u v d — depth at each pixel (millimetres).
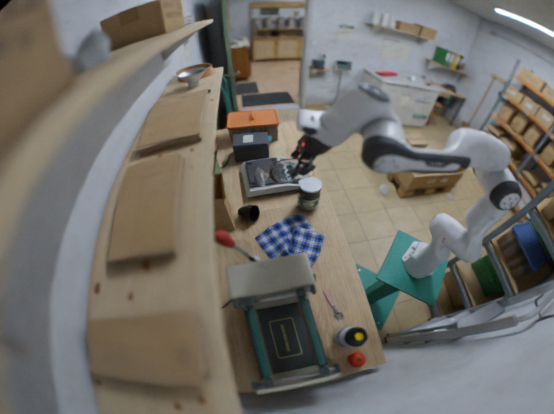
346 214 2121
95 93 101
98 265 340
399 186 2360
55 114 67
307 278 574
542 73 1114
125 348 244
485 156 392
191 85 754
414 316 1598
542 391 106
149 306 310
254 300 547
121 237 348
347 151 2646
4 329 95
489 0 583
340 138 472
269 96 3479
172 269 348
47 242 227
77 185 317
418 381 427
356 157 2590
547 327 286
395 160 399
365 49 2345
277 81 3953
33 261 189
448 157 388
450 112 3349
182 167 474
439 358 559
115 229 357
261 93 3563
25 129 61
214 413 227
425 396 318
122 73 130
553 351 176
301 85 2898
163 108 613
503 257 938
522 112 1768
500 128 2218
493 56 1763
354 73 2741
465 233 688
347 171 2444
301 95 3059
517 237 827
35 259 194
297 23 4263
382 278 995
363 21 1900
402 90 2450
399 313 1616
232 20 3855
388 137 390
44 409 84
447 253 811
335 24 1955
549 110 1349
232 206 1033
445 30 1851
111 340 247
